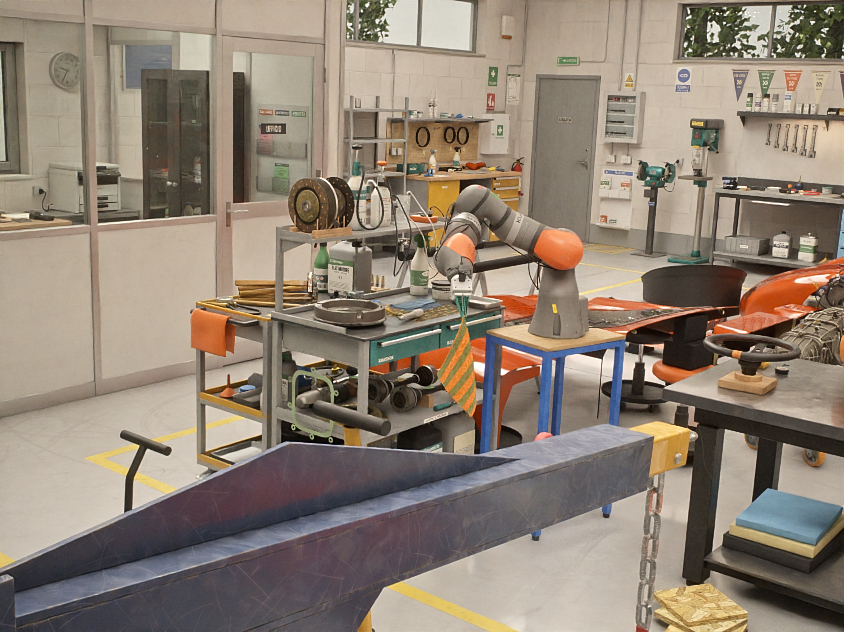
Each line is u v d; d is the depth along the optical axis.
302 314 4.235
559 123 13.410
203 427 4.643
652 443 1.276
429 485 0.968
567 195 13.484
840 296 6.300
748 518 3.968
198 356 4.569
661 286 9.316
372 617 3.635
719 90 12.012
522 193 13.828
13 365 5.622
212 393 4.676
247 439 4.892
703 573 3.918
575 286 4.351
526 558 4.147
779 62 11.516
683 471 5.196
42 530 4.230
